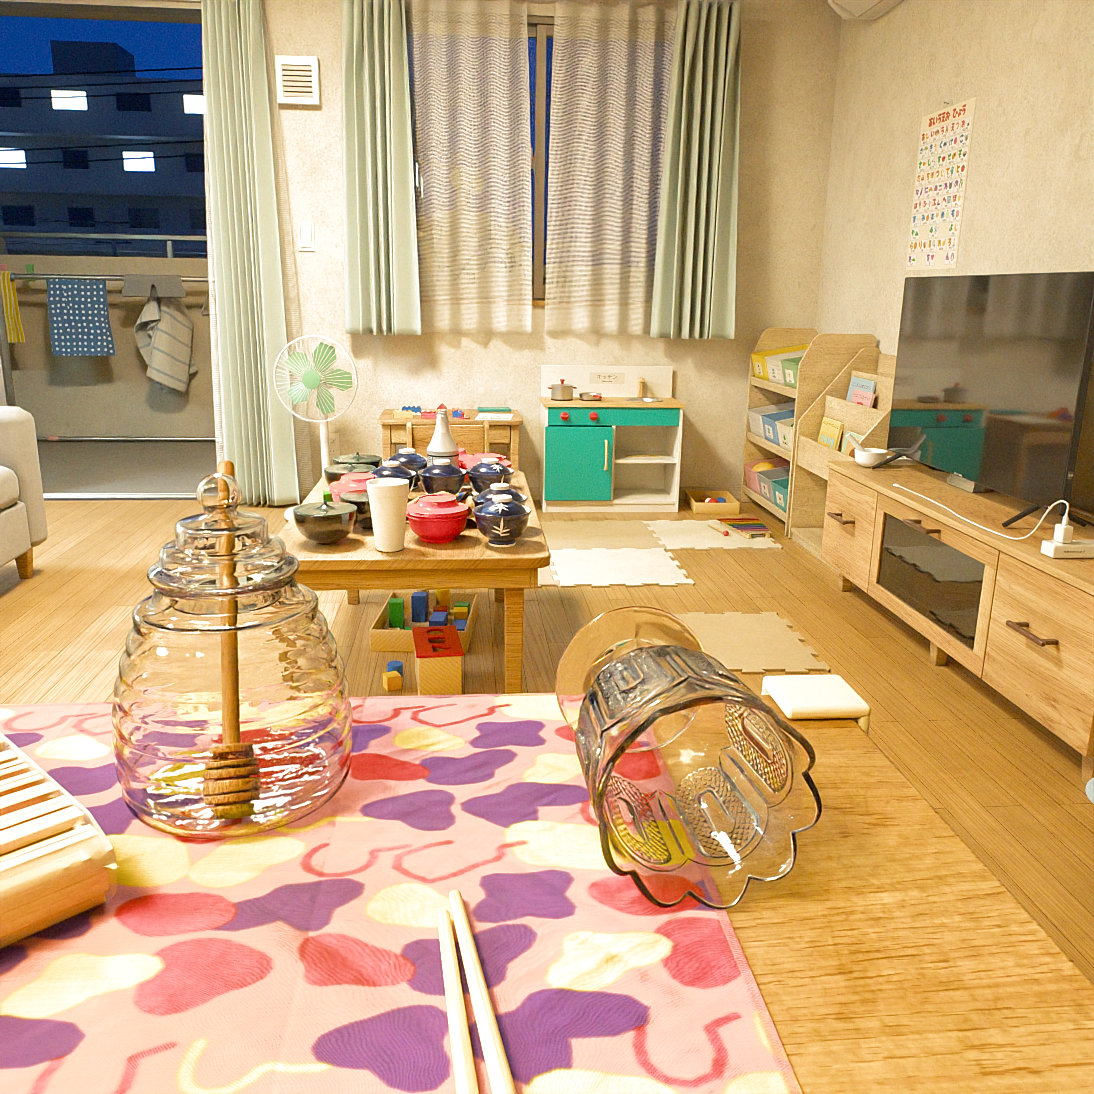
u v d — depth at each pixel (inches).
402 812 17.12
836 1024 12.34
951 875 15.57
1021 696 79.11
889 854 16.13
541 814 17.13
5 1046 11.72
